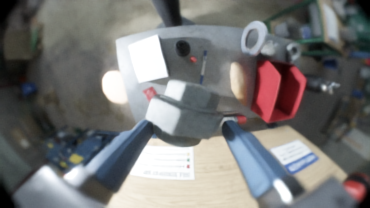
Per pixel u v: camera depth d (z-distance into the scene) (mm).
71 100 1297
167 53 298
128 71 322
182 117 60
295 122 1491
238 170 229
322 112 1386
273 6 603
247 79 331
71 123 1599
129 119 1444
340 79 881
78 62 987
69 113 1454
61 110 1428
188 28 257
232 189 174
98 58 999
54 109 1429
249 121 418
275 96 233
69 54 897
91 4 557
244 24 816
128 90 356
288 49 245
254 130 1534
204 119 64
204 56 293
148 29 880
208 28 256
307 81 202
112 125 1522
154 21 834
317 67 914
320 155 151
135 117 413
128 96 368
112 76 618
